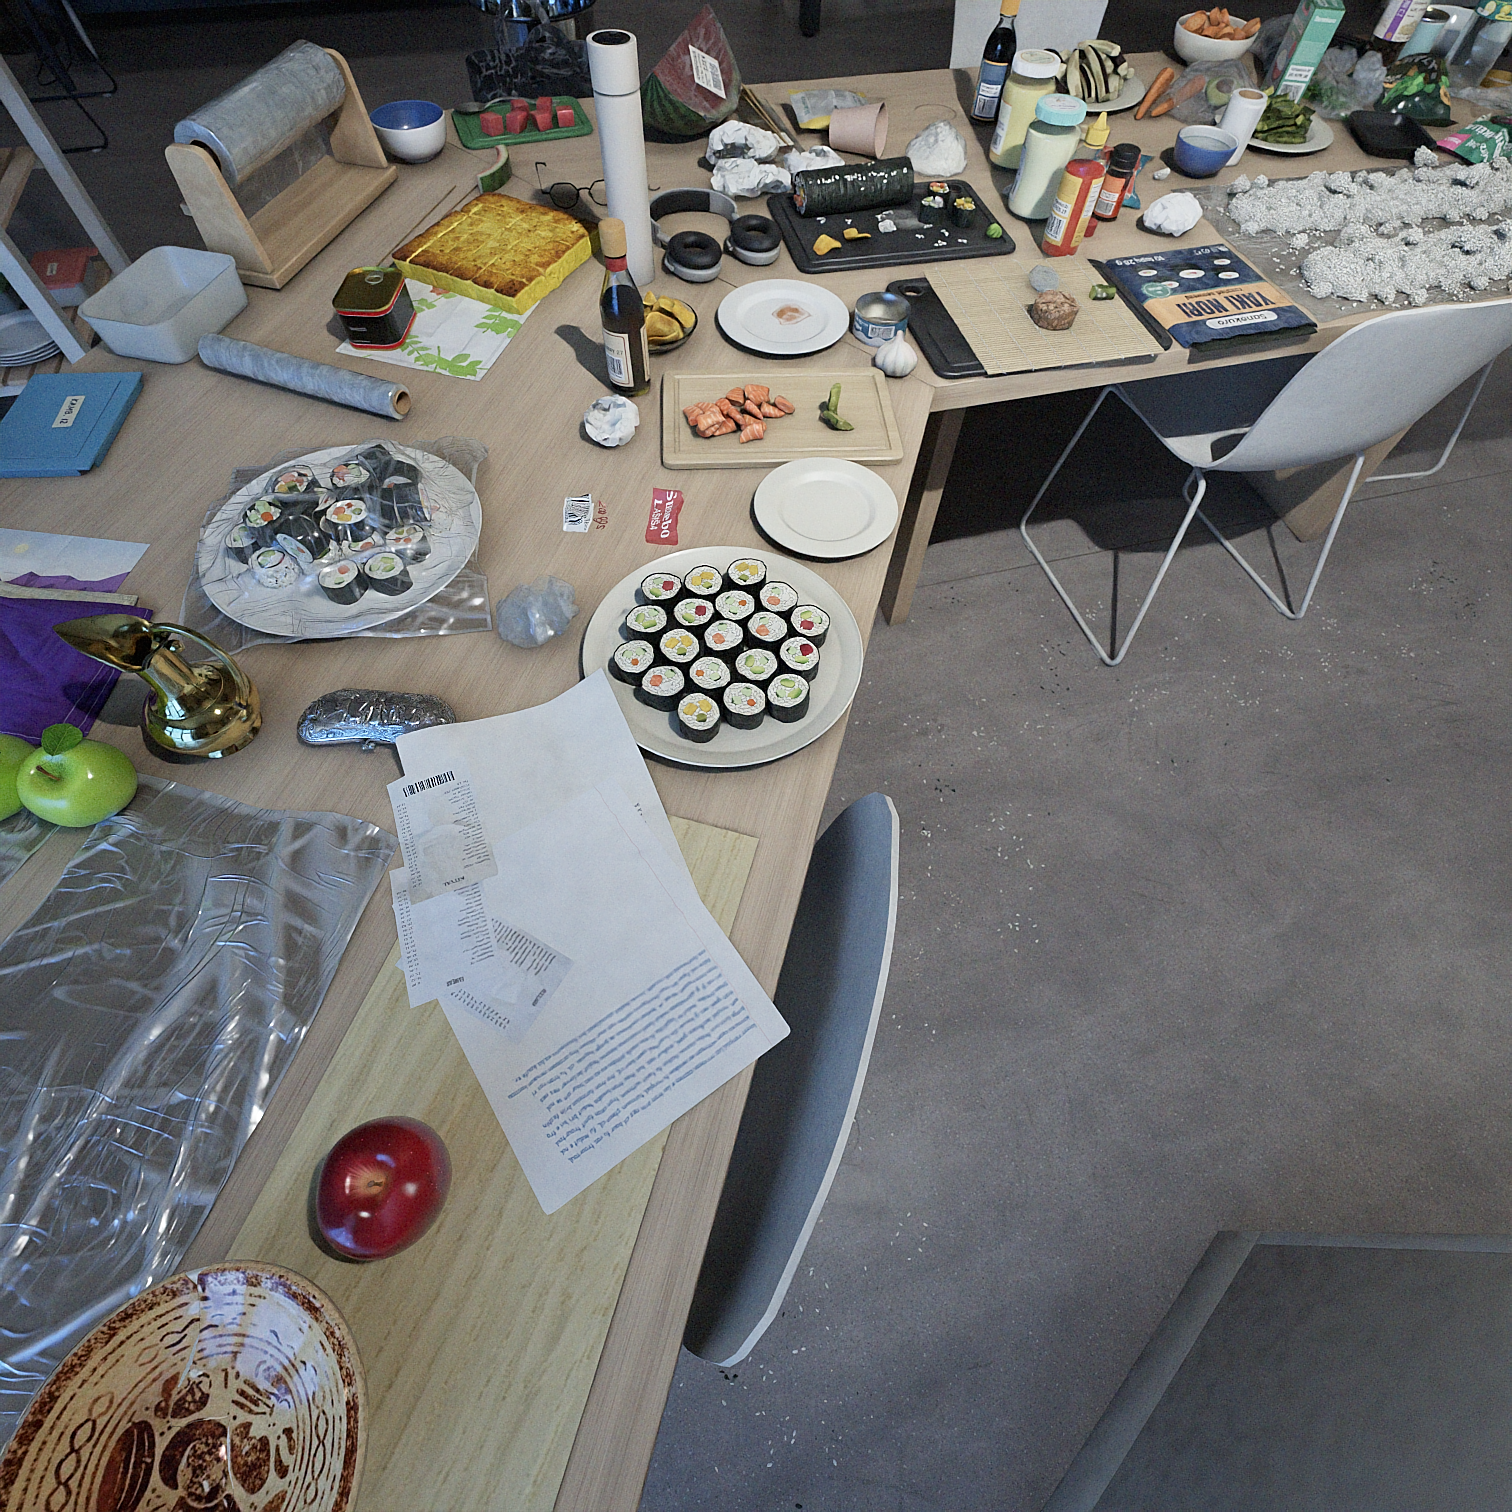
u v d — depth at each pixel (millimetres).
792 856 693
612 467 959
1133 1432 998
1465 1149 1274
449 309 1129
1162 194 1373
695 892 670
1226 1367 946
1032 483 2106
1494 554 2006
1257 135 1469
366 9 3811
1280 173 1428
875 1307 1143
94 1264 524
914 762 1635
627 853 686
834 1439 1065
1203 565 1959
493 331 1102
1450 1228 1215
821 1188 507
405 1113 575
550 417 1007
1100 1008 1378
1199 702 1735
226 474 935
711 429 960
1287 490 2013
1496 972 1430
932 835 1547
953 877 1501
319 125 3133
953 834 1549
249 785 717
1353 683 1774
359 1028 605
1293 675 1782
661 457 971
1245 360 1174
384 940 645
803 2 3660
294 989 622
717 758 728
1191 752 1665
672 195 1269
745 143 1381
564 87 1686
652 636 784
